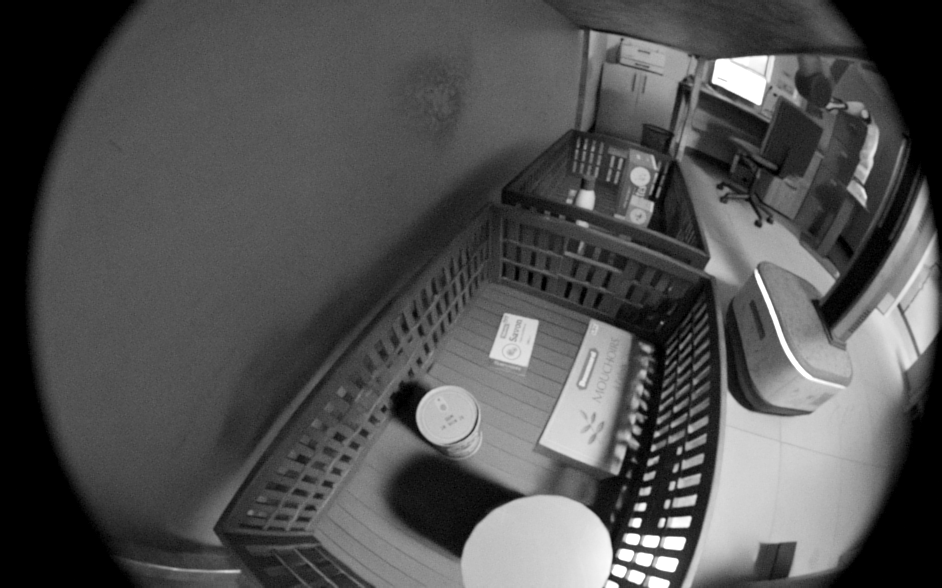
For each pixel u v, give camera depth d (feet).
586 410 1.115
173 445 0.519
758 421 1.611
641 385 1.172
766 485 1.169
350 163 1.077
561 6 1.911
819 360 1.073
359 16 0.689
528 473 1.108
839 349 1.071
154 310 0.464
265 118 0.635
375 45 0.848
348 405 0.940
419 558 0.830
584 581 0.435
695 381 0.960
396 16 0.828
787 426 1.464
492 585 0.451
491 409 1.345
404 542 0.874
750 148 3.436
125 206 0.290
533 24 1.889
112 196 0.234
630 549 0.687
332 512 0.937
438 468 1.131
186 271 0.563
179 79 0.282
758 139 4.867
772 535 0.802
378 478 1.080
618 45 5.783
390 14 0.796
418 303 1.190
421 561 0.820
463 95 1.569
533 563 0.492
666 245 1.315
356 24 0.705
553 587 0.434
